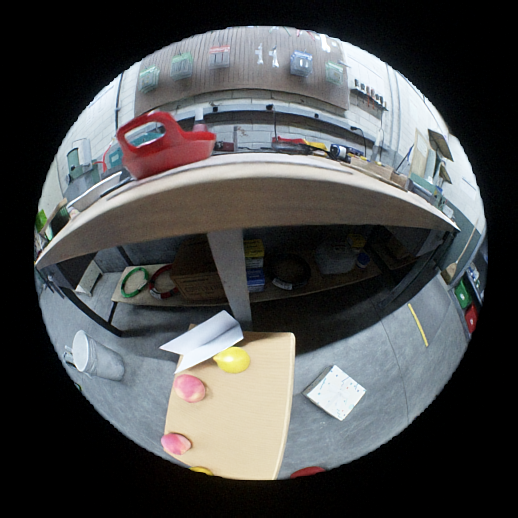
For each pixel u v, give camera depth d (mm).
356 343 680
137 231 88
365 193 95
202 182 77
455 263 624
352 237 971
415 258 1013
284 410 153
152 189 71
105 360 287
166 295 718
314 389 444
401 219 122
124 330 644
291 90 385
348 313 863
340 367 579
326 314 878
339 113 485
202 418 141
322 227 1117
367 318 805
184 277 598
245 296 248
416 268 542
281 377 215
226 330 326
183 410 152
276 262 988
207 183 78
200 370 249
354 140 614
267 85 362
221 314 273
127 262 892
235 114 494
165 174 97
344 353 646
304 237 1165
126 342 578
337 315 862
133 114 278
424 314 645
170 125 77
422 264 489
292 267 954
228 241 161
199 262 656
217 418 145
